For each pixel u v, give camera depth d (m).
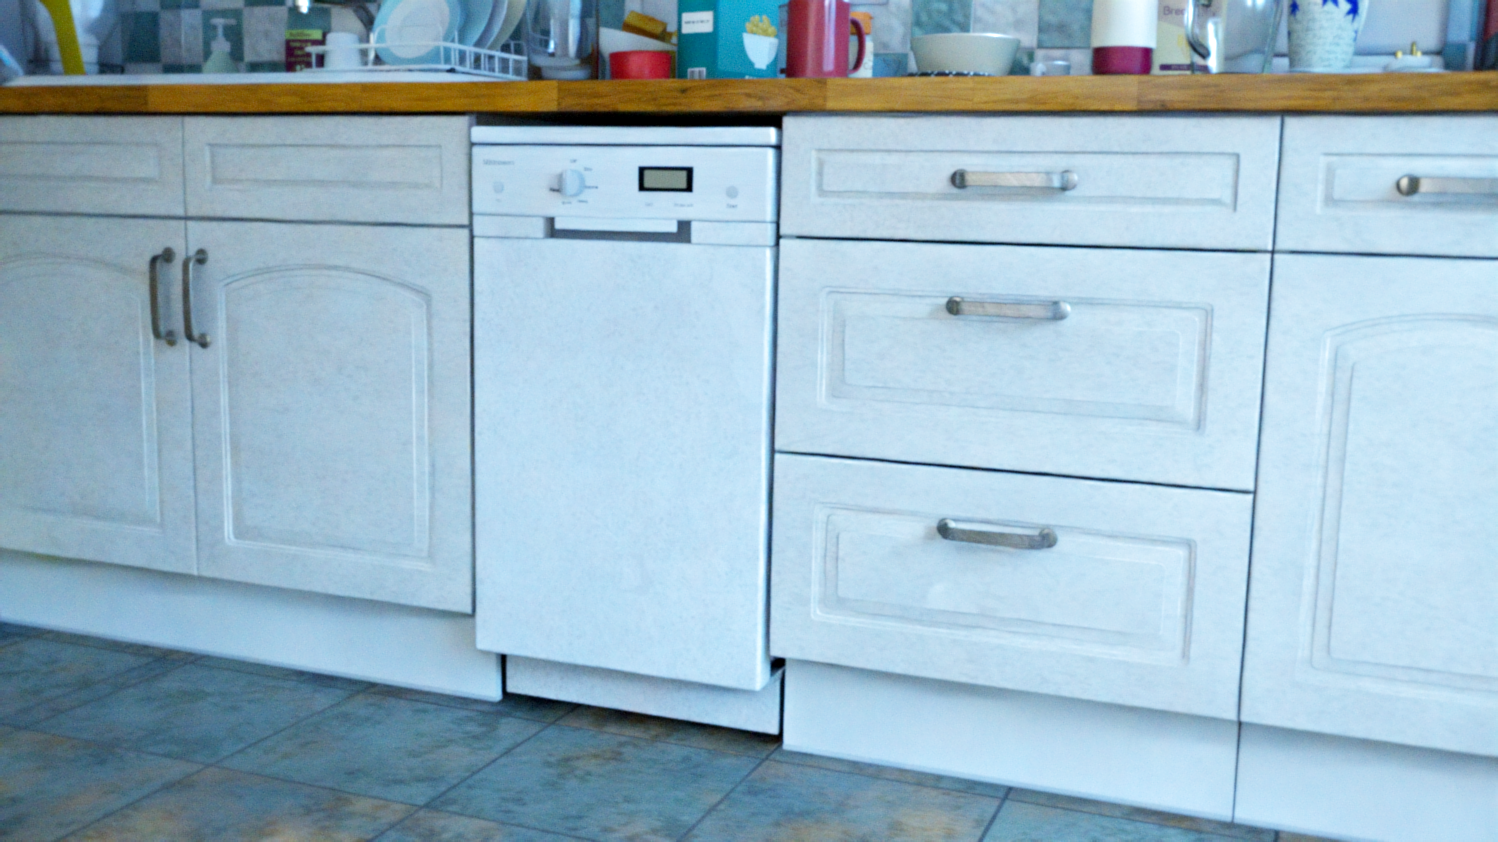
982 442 1.850
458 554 2.157
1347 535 1.707
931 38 2.163
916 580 1.906
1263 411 1.724
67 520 2.432
